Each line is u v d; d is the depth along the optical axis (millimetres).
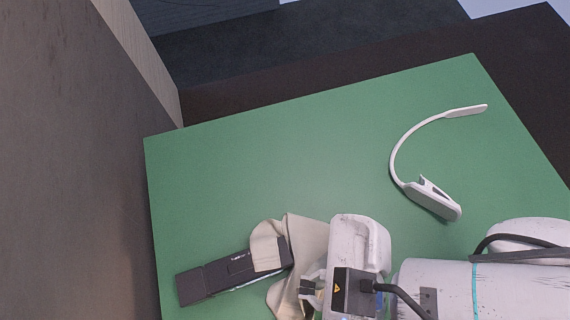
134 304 600
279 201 624
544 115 1501
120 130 748
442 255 574
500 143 665
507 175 635
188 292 495
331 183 637
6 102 407
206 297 492
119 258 589
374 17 6644
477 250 374
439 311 295
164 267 576
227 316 540
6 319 328
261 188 636
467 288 292
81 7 710
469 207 610
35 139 444
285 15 6728
